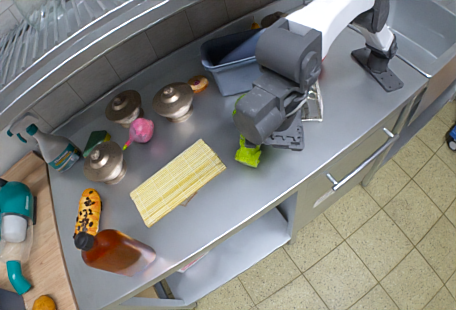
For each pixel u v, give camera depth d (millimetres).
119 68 799
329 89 694
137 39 760
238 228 575
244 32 691
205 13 812
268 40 308
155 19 374
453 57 656
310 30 292
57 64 397
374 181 1405
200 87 791
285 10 939
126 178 698
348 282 1175
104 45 361
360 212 1340
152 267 555
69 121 809
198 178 635
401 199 1307
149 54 822
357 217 1331
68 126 820
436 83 746
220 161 653
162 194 637
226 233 561
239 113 345
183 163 669
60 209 700
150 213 614
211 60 739
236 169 634
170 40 824
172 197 625
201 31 858
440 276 1028
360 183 1422
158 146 728
